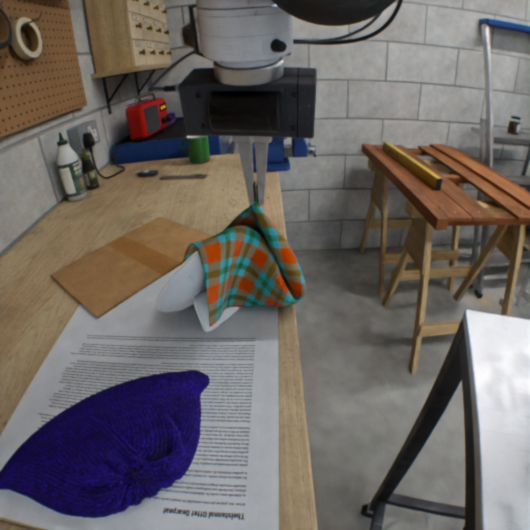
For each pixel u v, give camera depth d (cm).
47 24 78.1
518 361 36.1
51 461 27.7
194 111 32.1
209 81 30.2
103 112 123.9
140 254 65.6
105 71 110.8
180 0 148.8
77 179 93.6
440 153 171.5
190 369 41.6
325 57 166.8
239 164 113.9
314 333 168.5
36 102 78.4
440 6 147.9
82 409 35.8
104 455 28.1
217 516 26.4
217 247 40.0
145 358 43.3
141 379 40.0
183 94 30.8
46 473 26.9
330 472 108.1
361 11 15.9
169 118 145.8
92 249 69.4
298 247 234.0
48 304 53.7
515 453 26.6
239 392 38.5
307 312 182.1
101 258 65.1
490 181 131.4
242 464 30.8
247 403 37.1
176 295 41.2
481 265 155.1
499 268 205.0
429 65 166.7
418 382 137.8
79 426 30.9
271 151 105.8
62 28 85.8
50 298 55.1
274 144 104.5
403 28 156.2
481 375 35.2
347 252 231.0
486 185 129.9
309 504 27.1
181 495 28.0
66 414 35.1
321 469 109.4
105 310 51.3
